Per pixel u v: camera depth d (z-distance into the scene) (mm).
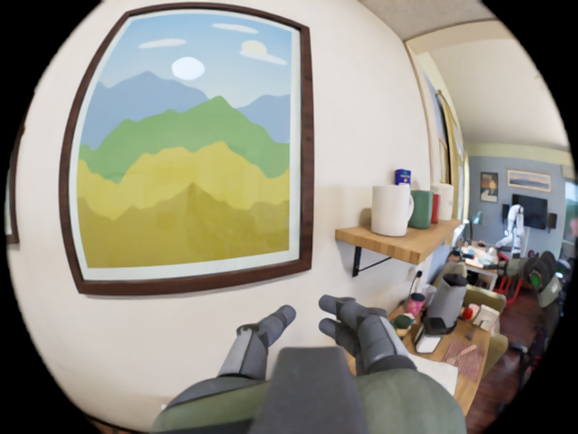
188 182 205
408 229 341
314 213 324
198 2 105
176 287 201
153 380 178
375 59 379
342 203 357
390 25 425
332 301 122
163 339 202
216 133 212
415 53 574
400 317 443
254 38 198
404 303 639
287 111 259
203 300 239
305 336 368
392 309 630
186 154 197
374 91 380
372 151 391
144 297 187
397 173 435
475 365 163
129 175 158
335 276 380
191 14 119
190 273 220
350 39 316
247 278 255
